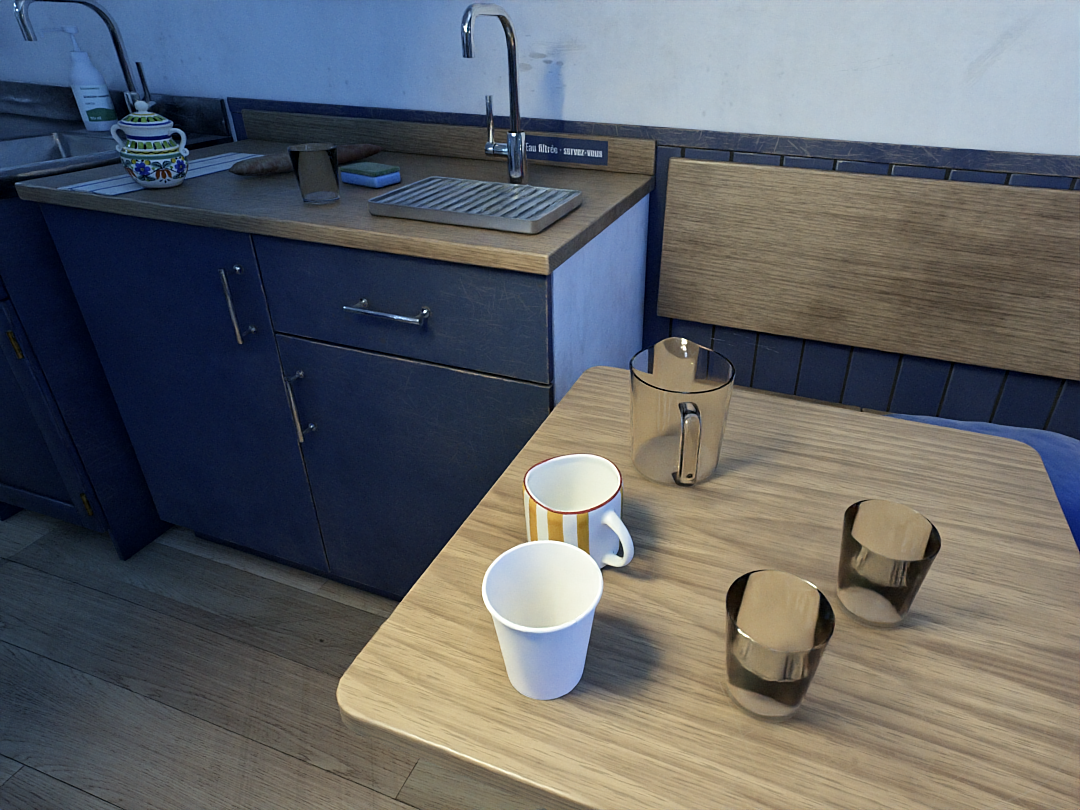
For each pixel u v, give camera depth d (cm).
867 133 122.3
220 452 141.1
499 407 109.4
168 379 136.1
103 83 170.0
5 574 159.5
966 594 61.6
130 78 164.0
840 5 115.1
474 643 56.0
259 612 150.1
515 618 54.8
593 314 118.3
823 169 127.1
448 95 146.7
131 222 119.7
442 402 113.2
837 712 50.9
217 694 132.2
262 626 146.7
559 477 67.7
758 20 120.3
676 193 136.0
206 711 129.0
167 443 146.3
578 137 138.9
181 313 125.9
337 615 149.7
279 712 129.0
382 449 123.4
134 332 133.2
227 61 162.1
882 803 45.2
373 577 142.1
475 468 117.4
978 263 122.1
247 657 139.7
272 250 111.2
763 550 66.3
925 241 123.8
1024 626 58.5
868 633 57.5
